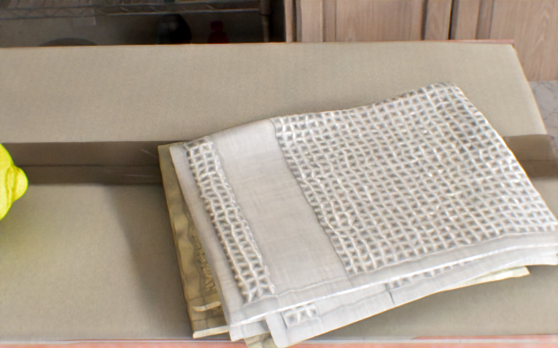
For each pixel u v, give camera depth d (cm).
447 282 52.5
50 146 67.1
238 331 51.1
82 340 52.7
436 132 62.0
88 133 68.2
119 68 75.0
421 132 62.2
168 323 53.3
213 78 73.3
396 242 54.2
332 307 51.5
